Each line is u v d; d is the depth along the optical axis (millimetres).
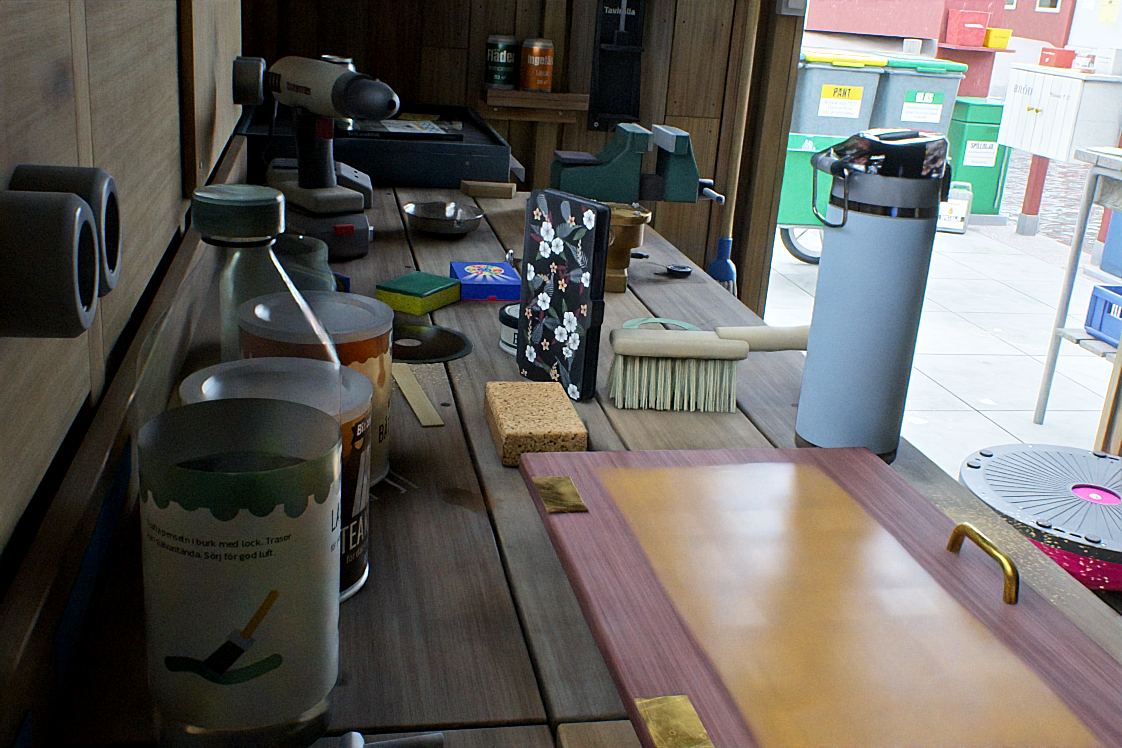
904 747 502
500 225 1649
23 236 461
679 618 591
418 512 764
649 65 2541
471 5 2426
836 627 593
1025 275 5732
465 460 851
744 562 653
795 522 708
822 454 818
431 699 570
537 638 630
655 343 972
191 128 1149
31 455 564
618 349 971
